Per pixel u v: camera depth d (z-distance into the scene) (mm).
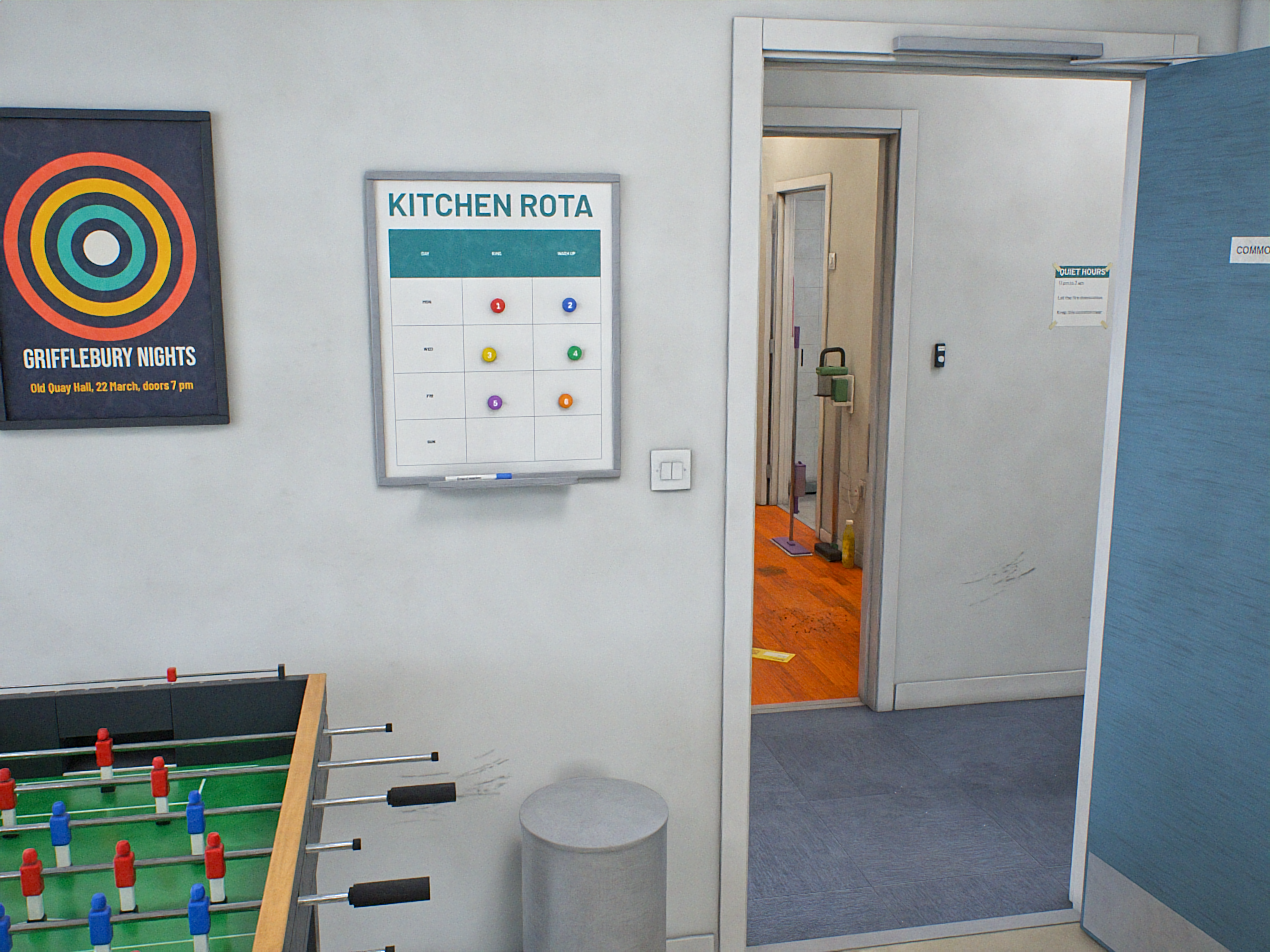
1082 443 4271
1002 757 3909
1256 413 2310
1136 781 2692
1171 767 2584
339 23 2219
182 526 2333
